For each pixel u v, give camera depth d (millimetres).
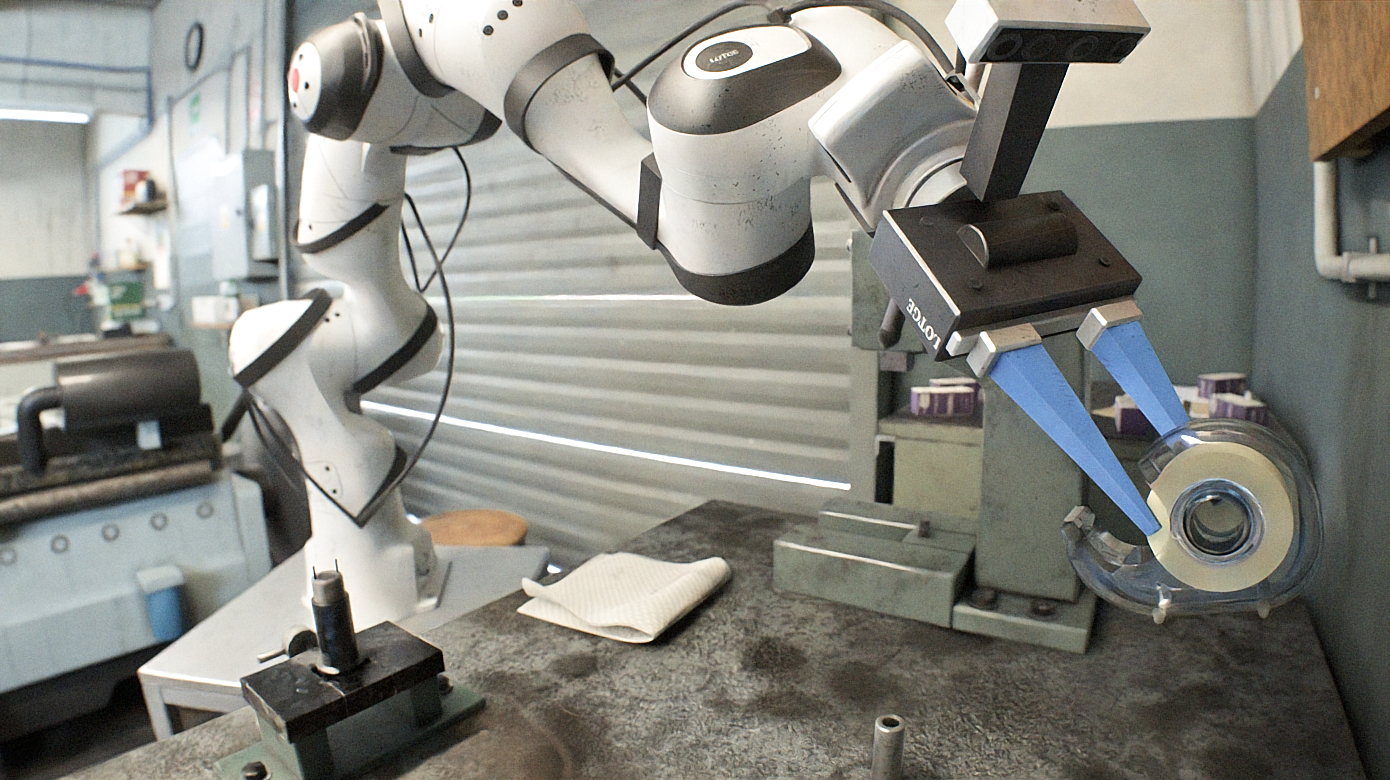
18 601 1276
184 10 3577
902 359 617
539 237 1847
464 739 420
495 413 2006
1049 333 310
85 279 5617
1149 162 1064
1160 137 1049
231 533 1727
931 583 556
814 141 392
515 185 1884
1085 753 376
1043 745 390
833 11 422
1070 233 313
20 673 1251
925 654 514
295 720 345
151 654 1544
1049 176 1165
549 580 674
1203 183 1018
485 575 935
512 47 483
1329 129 423
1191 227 1037
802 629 567
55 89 3549
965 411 827
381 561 791
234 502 1737
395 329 784
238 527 1746
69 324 5515
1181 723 388
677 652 536
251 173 2782
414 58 536
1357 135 374
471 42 485
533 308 1868
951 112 329
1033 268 307
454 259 2064
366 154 666
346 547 772
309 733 352
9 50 3284
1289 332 730
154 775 349
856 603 597
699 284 468
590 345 1760
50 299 5361
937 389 840
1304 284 657
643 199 465
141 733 1567
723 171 384
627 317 1681
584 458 1801
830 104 322
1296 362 687
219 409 3574
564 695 476
